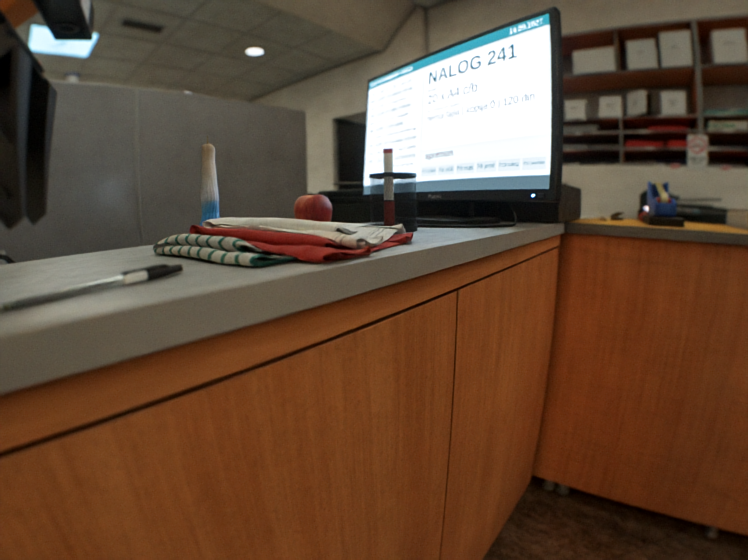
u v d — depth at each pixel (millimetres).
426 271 406
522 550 887
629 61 2394
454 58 786
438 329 465
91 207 1559
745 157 2261
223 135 2080
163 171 1829
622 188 2642
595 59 2553
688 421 795
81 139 1475
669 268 801
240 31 3037
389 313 378
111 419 184
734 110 2003
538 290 826
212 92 4770
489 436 679
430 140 866
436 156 853
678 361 806
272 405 276
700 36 2226
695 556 733
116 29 2577
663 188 940
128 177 1686
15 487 139
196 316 211
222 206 2138
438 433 501
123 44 2880
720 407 740
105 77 3563
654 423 856
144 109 1694
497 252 564
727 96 2297
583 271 949
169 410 211
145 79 3881
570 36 2668
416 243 451
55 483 155
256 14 2752
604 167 2707
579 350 981
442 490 542
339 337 330
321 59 3929
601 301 927
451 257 448
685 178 2317
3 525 132
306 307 279
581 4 2530
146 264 336
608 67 2504
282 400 283
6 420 137
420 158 898
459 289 501
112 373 181
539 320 864
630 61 2389
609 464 946
